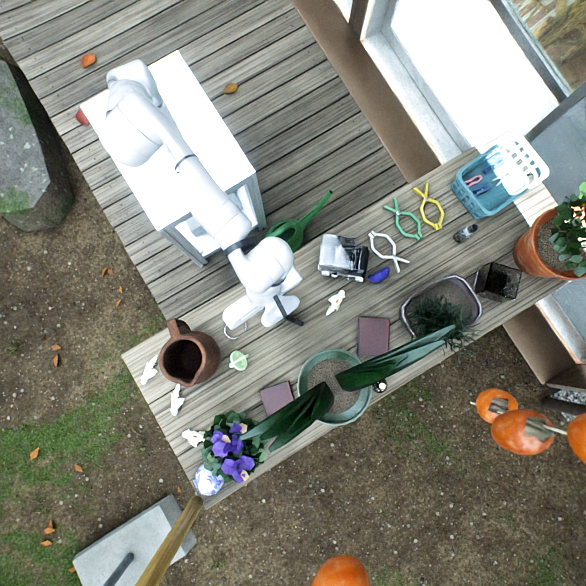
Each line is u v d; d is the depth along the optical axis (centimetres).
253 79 210.7
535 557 219.3
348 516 220.5
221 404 115.5
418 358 86.5
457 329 101.5
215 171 137.0
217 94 209.5
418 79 207.1
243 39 213.0
